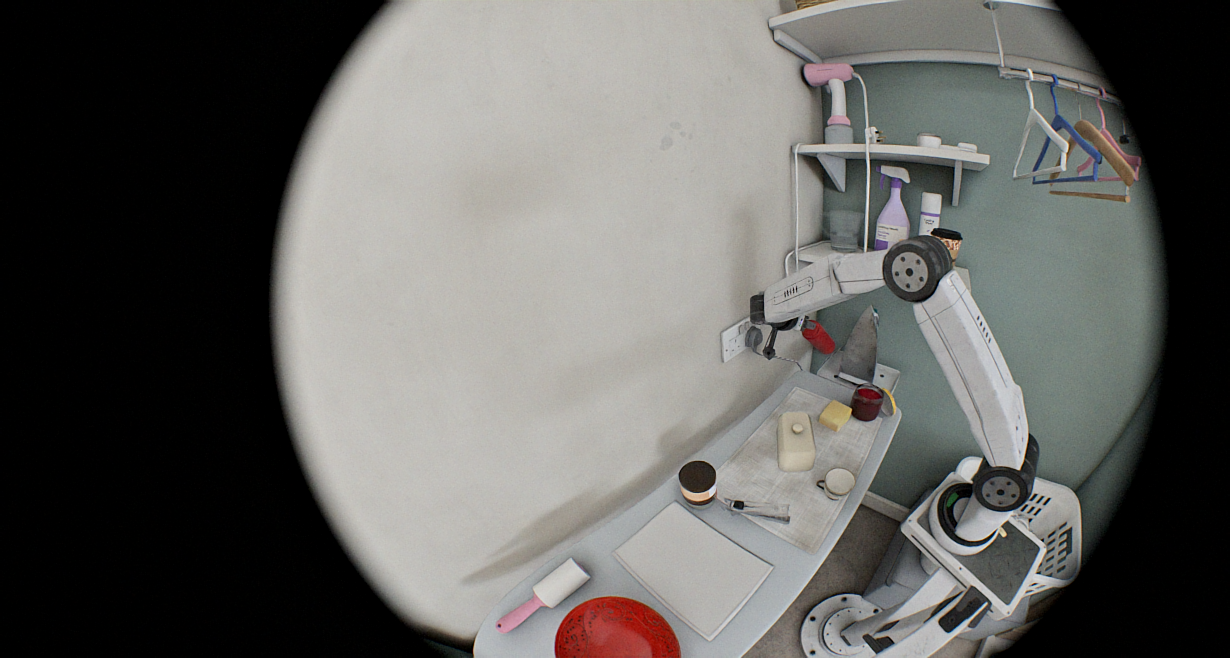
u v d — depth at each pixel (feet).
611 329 1.525
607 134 1.209
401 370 0.729
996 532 0.729
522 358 1.177
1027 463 0.620
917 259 0.922
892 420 2.206
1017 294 1.815
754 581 1.162
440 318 0.853
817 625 2.096
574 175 1.160
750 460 2.021
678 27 1.234
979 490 0.759
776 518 1.551
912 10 1.068
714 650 0.786
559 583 0.971
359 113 0.355
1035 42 0.694
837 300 1.415
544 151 1.022
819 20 1.512
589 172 1.209
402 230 0.660
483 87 0.719
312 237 0.332
